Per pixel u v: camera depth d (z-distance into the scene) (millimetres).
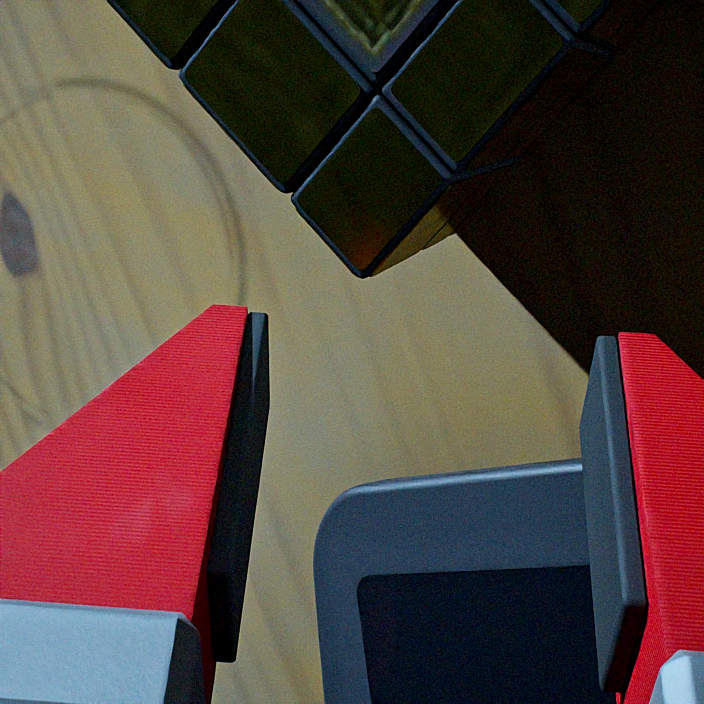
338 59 148
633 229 199
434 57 145
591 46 160
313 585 223
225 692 231
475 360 209
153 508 105
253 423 116
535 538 182
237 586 110
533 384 207
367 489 202
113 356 226
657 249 198
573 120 199
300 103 150
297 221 213
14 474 108
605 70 196
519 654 185
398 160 148
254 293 217
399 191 148
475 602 189
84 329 227
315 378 217
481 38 143
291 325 216
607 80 196
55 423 231
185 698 91
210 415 114
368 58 147
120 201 221
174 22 152
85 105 220
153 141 218
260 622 227
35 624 93
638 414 115
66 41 219
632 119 196
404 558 198
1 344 232
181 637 93
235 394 118
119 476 108
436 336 210
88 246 224
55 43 220
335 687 209
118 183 221
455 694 193
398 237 150
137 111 218
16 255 228
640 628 106
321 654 211
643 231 198
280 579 224
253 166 214
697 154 195
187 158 217
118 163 220
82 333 227
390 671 201
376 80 147
